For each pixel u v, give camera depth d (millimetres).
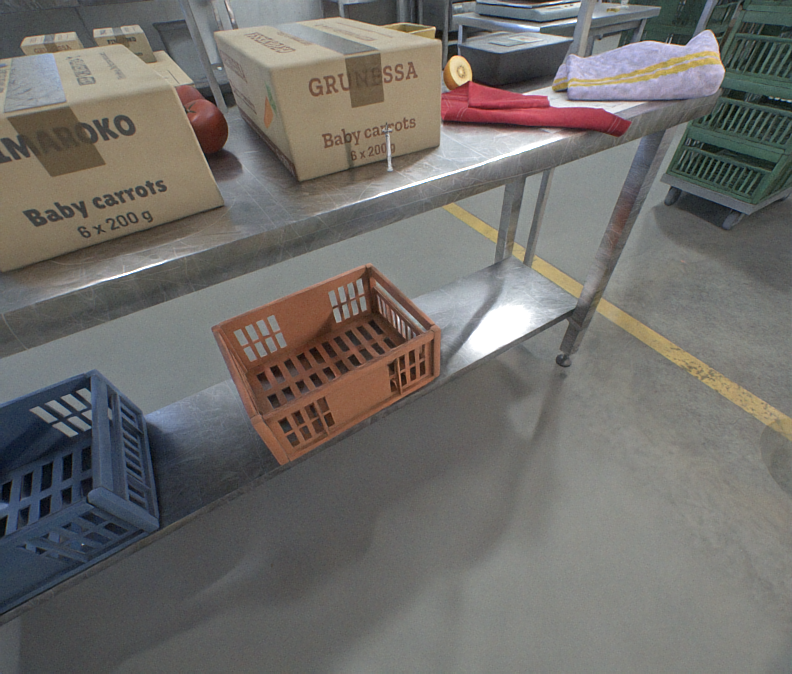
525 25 1930
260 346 1281
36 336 311
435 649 713
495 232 1726
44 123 285
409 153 478
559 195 1949
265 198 406
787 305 1321
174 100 322
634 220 809
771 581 767
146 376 1209
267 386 885
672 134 680
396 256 1623
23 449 731
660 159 711
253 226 365
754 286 1397
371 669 697
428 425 1046
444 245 1667
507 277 1136
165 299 349
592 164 2198
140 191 346
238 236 353
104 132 308
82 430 774
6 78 357
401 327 915
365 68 388
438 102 451
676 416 1035
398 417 1067
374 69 392
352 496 918
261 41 450
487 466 958
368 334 991
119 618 766
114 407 728
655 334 1250
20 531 514
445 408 1082
